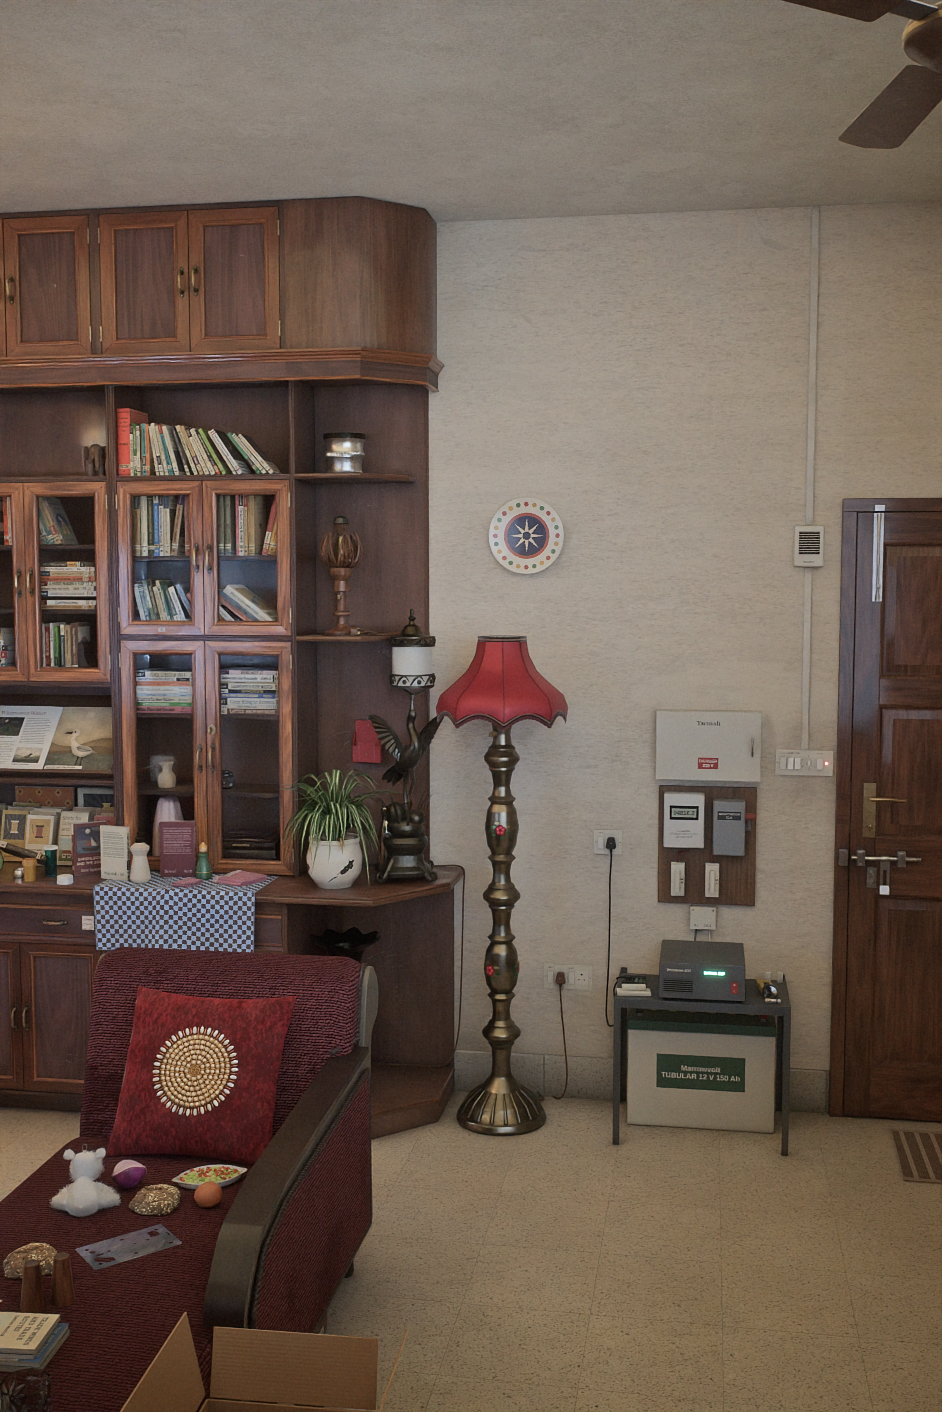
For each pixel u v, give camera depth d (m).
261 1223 2.829
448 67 3.447
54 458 5.235
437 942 5.148
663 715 4.874
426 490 5.008
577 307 4.879
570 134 3.963
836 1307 3.637
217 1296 2.735
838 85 3.571
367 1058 3.746
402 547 5.044
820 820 4.890
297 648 4.890
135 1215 3.199
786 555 4.832
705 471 4.854
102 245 4.746
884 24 3.180
